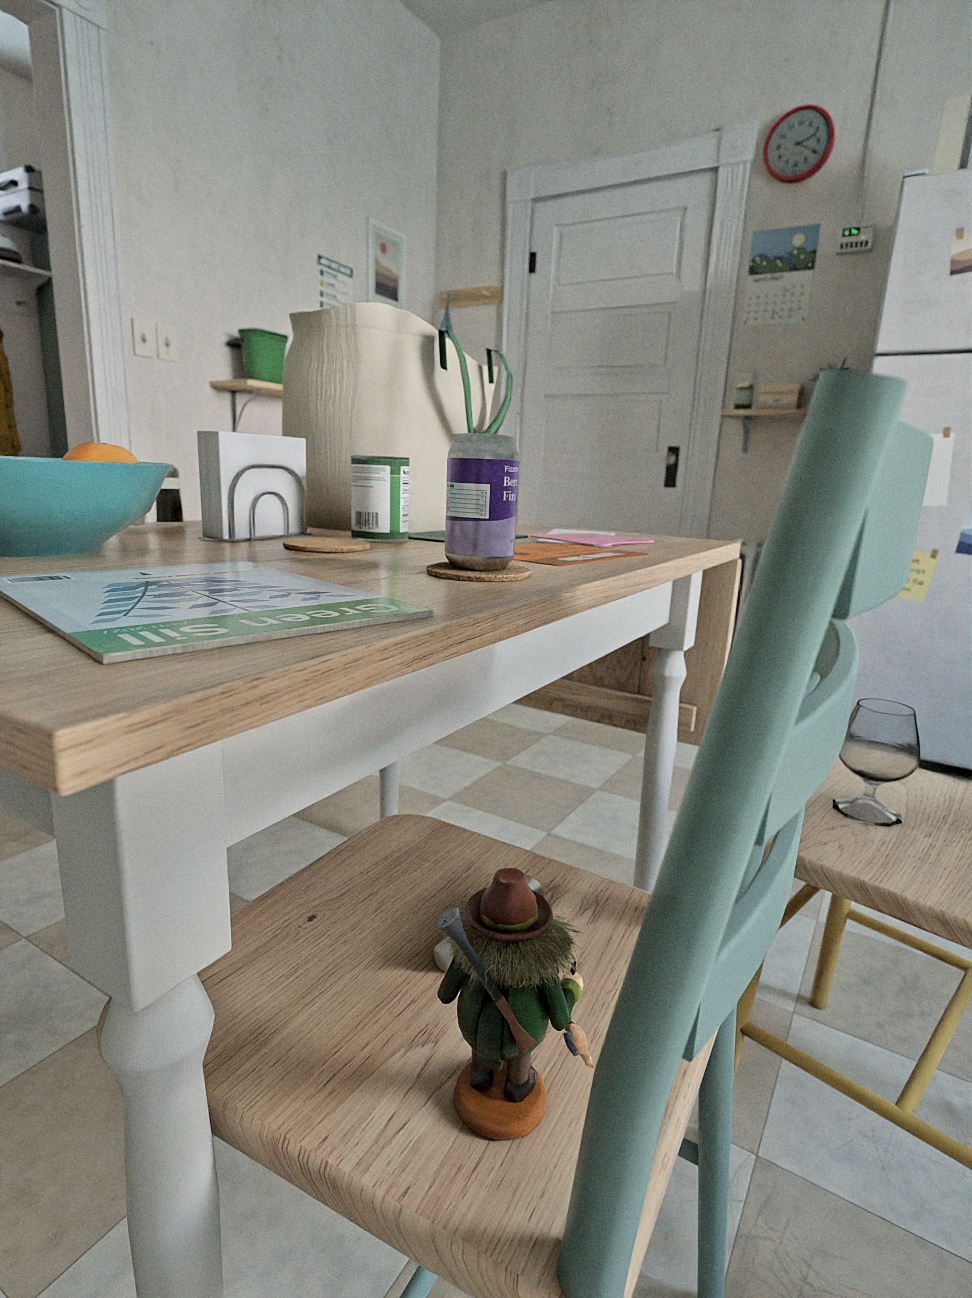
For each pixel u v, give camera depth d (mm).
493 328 3385
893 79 2429
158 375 2361
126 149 2157
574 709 1391
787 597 235
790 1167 899
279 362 2586
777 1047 839
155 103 2209
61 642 367
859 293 2594
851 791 944
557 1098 460
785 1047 835
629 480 3187
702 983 290
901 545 288
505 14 3071
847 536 228
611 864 1584
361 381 1009
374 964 577
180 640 361
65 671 319
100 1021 510
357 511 906
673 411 3018
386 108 3044
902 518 277
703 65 2720
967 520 1994
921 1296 762
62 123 2015
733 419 2899
